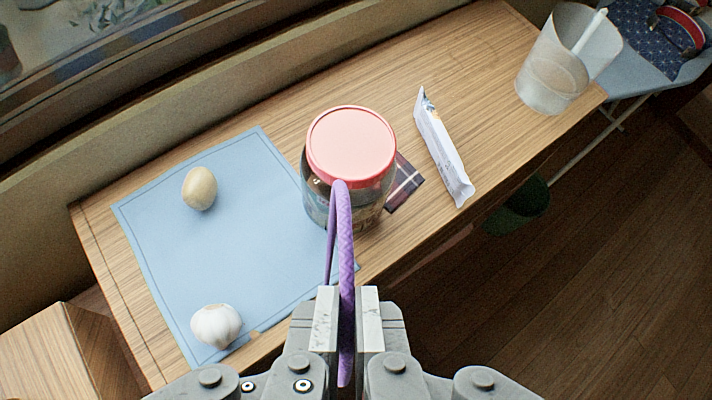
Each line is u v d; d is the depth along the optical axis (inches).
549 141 22.63
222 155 20.02
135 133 17.89
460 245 57.30
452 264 55.95
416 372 3.28
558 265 57.41
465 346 51.23
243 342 16.40
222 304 15.70
